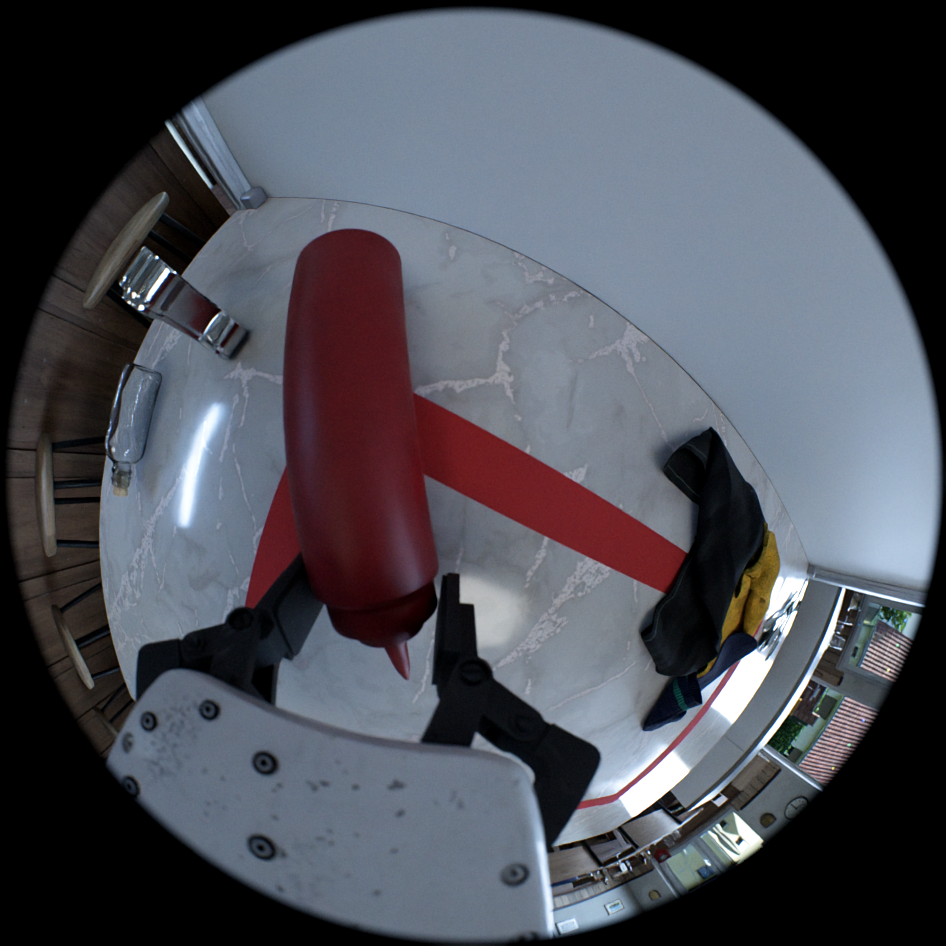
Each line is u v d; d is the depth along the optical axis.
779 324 0.063
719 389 0.140
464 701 0.054
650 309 0.124
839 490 0.087
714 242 0.058
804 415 0.087
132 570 0.095
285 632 0.067
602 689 0.145
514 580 0.135
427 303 0.129
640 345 0.146
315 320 0.071
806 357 0.060
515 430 0.135
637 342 0.146
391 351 0.085
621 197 0.067
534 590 0.137
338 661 0.123
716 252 0.061
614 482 0.142
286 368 0.075
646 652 0.149
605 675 0.144
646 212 0.067
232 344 0.104
